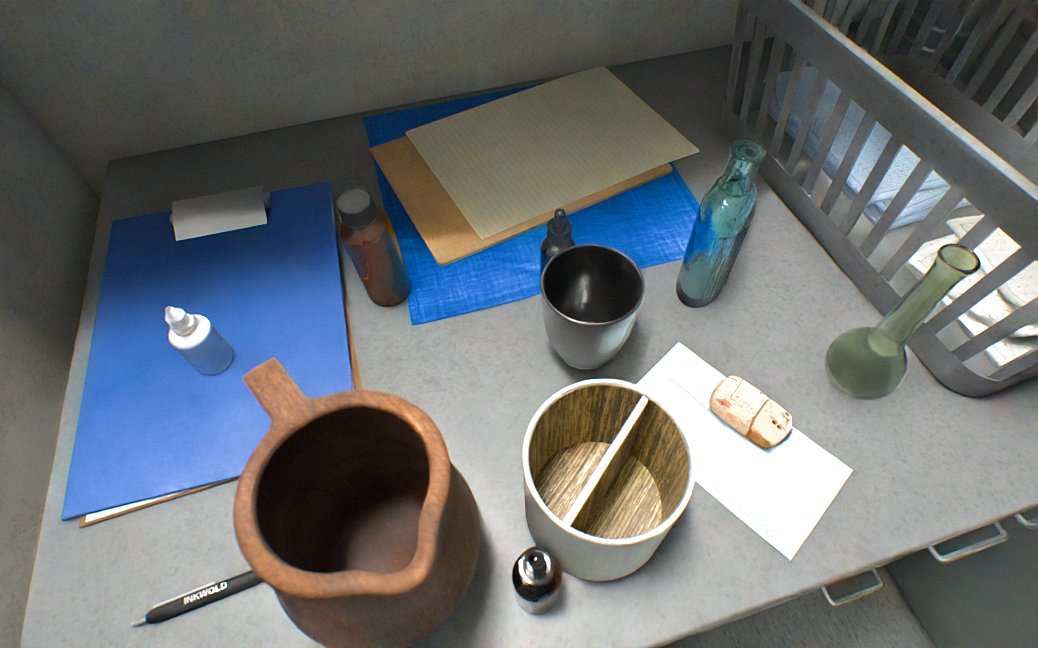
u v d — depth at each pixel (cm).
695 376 52.1
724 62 81.2
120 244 59.6
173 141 71.1
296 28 65.1
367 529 43.4
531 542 44.1
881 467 47.1
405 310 56.7
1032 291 54.0
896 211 49.3
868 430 49.0
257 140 72.1
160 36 61.7
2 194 56.3
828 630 119.3
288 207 62.5
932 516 44.8
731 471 47.0
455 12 69.0
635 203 64.8
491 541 44.1
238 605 41.7
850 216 55.0
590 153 69.2
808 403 50.5
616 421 44.5
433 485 28.7
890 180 63.2
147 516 45.4
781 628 119.6
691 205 64.6
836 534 44.1
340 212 46.9
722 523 44.7
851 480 46.5
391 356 53.7
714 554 43.4
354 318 56.2
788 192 62.9
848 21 68.9
